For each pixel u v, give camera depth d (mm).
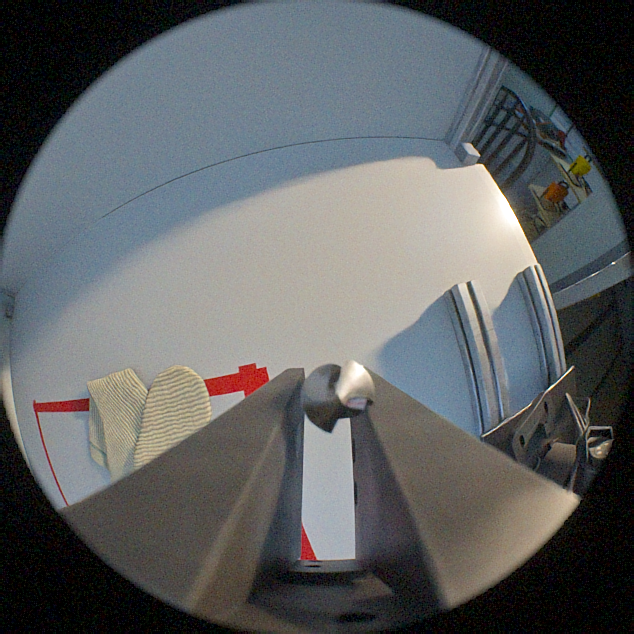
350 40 127
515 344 226
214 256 246
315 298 236
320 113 237
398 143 289
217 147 251
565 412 169
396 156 281
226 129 228
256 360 223
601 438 77
